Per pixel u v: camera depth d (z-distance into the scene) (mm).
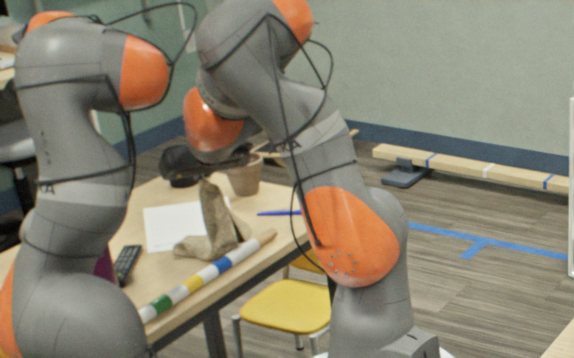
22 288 1582
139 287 2263
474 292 3727
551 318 3560
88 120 1580
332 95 5092
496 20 4513
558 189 4364
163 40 4958
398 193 4535
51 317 1560
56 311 1562
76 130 1556
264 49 1730
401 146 5047
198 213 2614
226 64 1708
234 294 2376
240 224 2432
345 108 5094
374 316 1975
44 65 1521
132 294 2235
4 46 3827
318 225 1831
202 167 2261
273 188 2760
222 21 1697
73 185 1558
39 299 1574
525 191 4555
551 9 4376
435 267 3902
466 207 4400
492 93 4690
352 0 4789
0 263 2367
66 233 1574
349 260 1835
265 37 1726
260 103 1756
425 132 4947
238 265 2358
